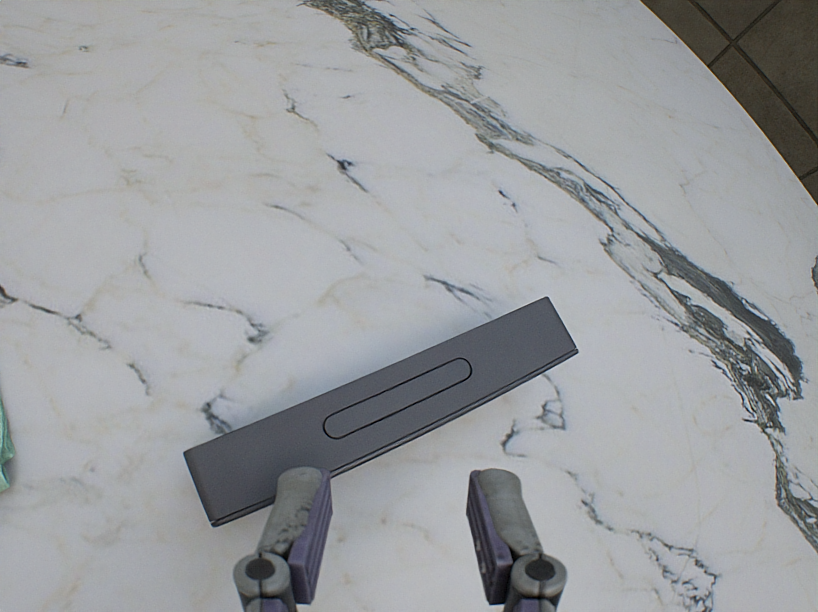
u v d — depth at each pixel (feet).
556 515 0.680
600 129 0.979
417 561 0.609
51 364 0.553
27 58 0.682
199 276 0.655
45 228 0.605
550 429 0.722
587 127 0.968
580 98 0.998
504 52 0.982
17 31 0.694
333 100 0.814
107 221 0.639
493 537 0.324
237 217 0.698
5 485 0.460
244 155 0.734
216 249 0.674
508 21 1.033
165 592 0.506
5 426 0.498
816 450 0.886
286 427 0.490
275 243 0.702
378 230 0.753
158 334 0.614
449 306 0.743
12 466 0.496
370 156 0.794
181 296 0.639
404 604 0.584
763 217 1.087
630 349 0.810
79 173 0.647
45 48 0.698
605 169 0.939
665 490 0.742
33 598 0.458
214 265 0.666
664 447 0.768
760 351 0.917
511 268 0.795
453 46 0.944
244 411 0.616
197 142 0.720
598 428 0.744
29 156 0.629
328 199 0.747
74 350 0.570
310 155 0.765
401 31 0.921
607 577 0.666
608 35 1.148
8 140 0.627
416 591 0.594
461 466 0.669
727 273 0.957
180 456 0.573
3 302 0.554
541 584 0.273
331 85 0.824
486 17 1.015
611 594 0.657
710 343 0.874
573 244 0.848
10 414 0.515
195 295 0.645
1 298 0.555
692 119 1.125
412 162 0.812
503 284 0.781
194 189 0.693
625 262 0.870
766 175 1.170
